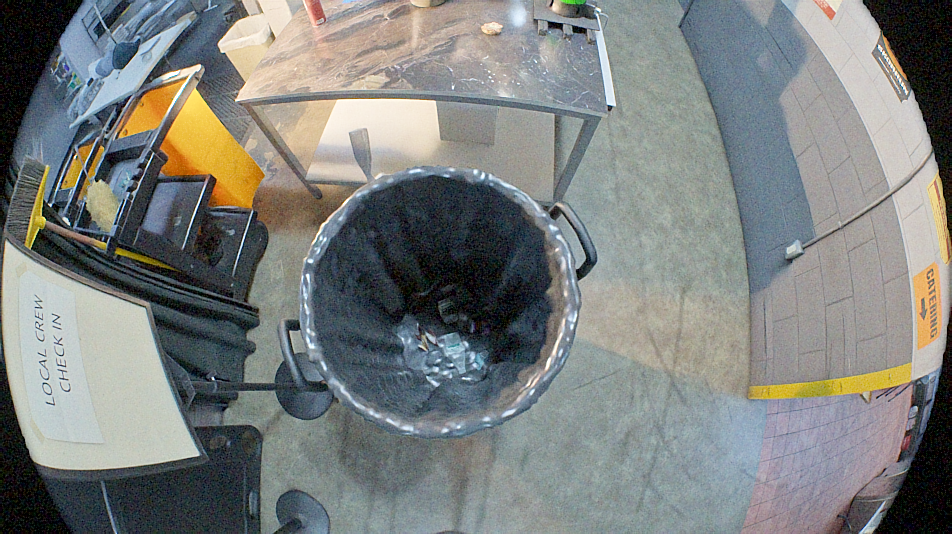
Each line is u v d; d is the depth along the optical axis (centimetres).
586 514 137.4
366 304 109.7
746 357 157.1
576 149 116.1
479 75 98.0
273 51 105.6
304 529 128.4
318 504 135.9
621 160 189.2
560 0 98.7
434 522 137.0
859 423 134.9
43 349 22.8
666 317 164.0
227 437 119.9
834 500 117.1
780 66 119.7
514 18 107.9
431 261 131.2
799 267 124.2
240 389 100.0
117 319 53.9
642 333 161.9
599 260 172.1
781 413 146.2
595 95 96.6
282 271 169.8
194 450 57.9
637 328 162.6
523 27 106.2
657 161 190.0
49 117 135.7
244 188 150.3
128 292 84.6
